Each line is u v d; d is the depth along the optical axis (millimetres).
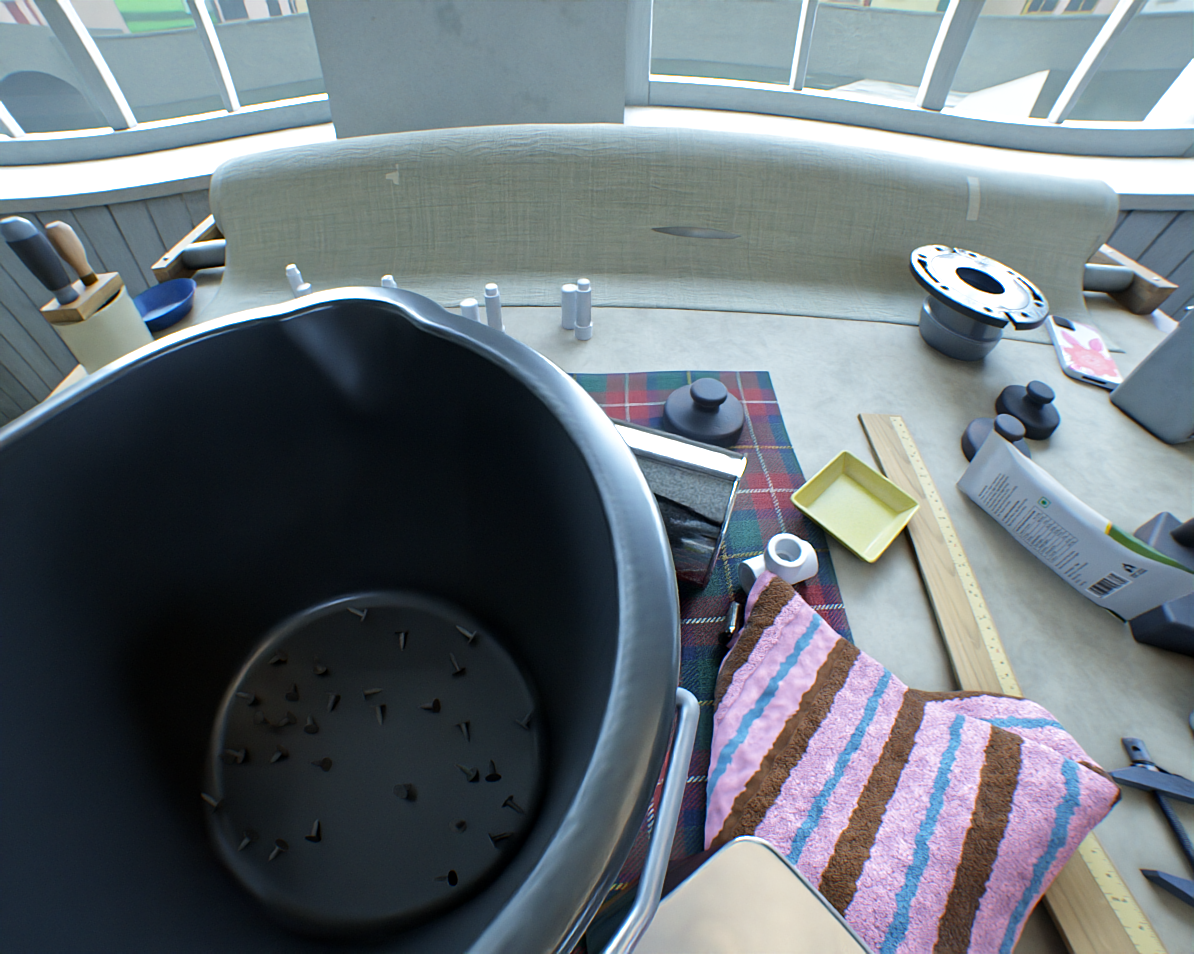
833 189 674
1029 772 251
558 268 726
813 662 331
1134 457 487
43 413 217
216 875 252
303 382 285
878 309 673
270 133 1155
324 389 288
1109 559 344
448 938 151
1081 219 655
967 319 558
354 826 288
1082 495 454
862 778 277
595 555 191
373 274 736
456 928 163
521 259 733
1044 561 394
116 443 249
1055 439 509
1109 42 945
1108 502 447
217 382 271
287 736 326
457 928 161
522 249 735
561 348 613
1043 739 269
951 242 695
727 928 122
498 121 939
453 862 277
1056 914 236
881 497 451
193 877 237
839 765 283
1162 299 674
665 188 693
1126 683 329
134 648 273
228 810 288
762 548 431
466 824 293
